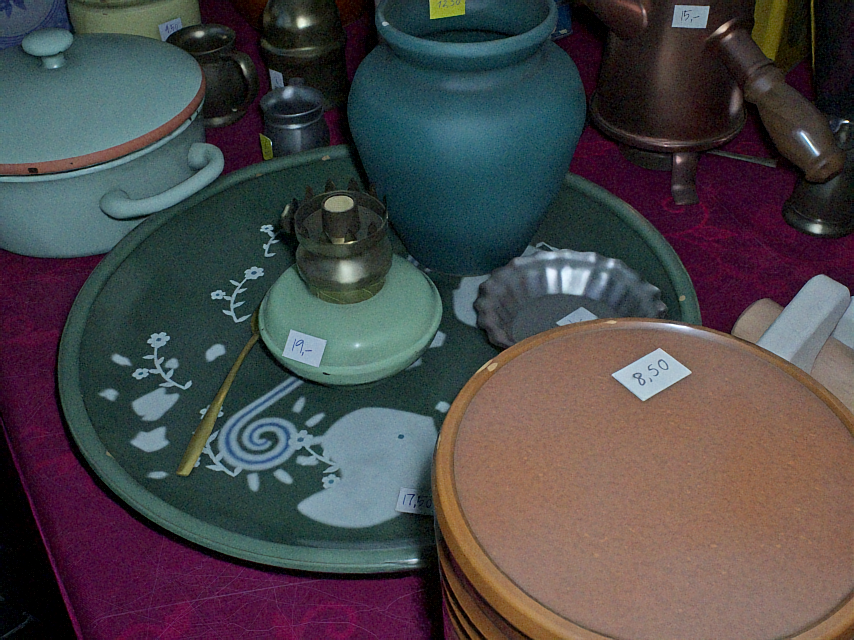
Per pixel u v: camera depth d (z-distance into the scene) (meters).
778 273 0.501
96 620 0.354
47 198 0.491
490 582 0.205
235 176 0.529
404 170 0.423
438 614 0.351
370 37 0.745
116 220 0.513
